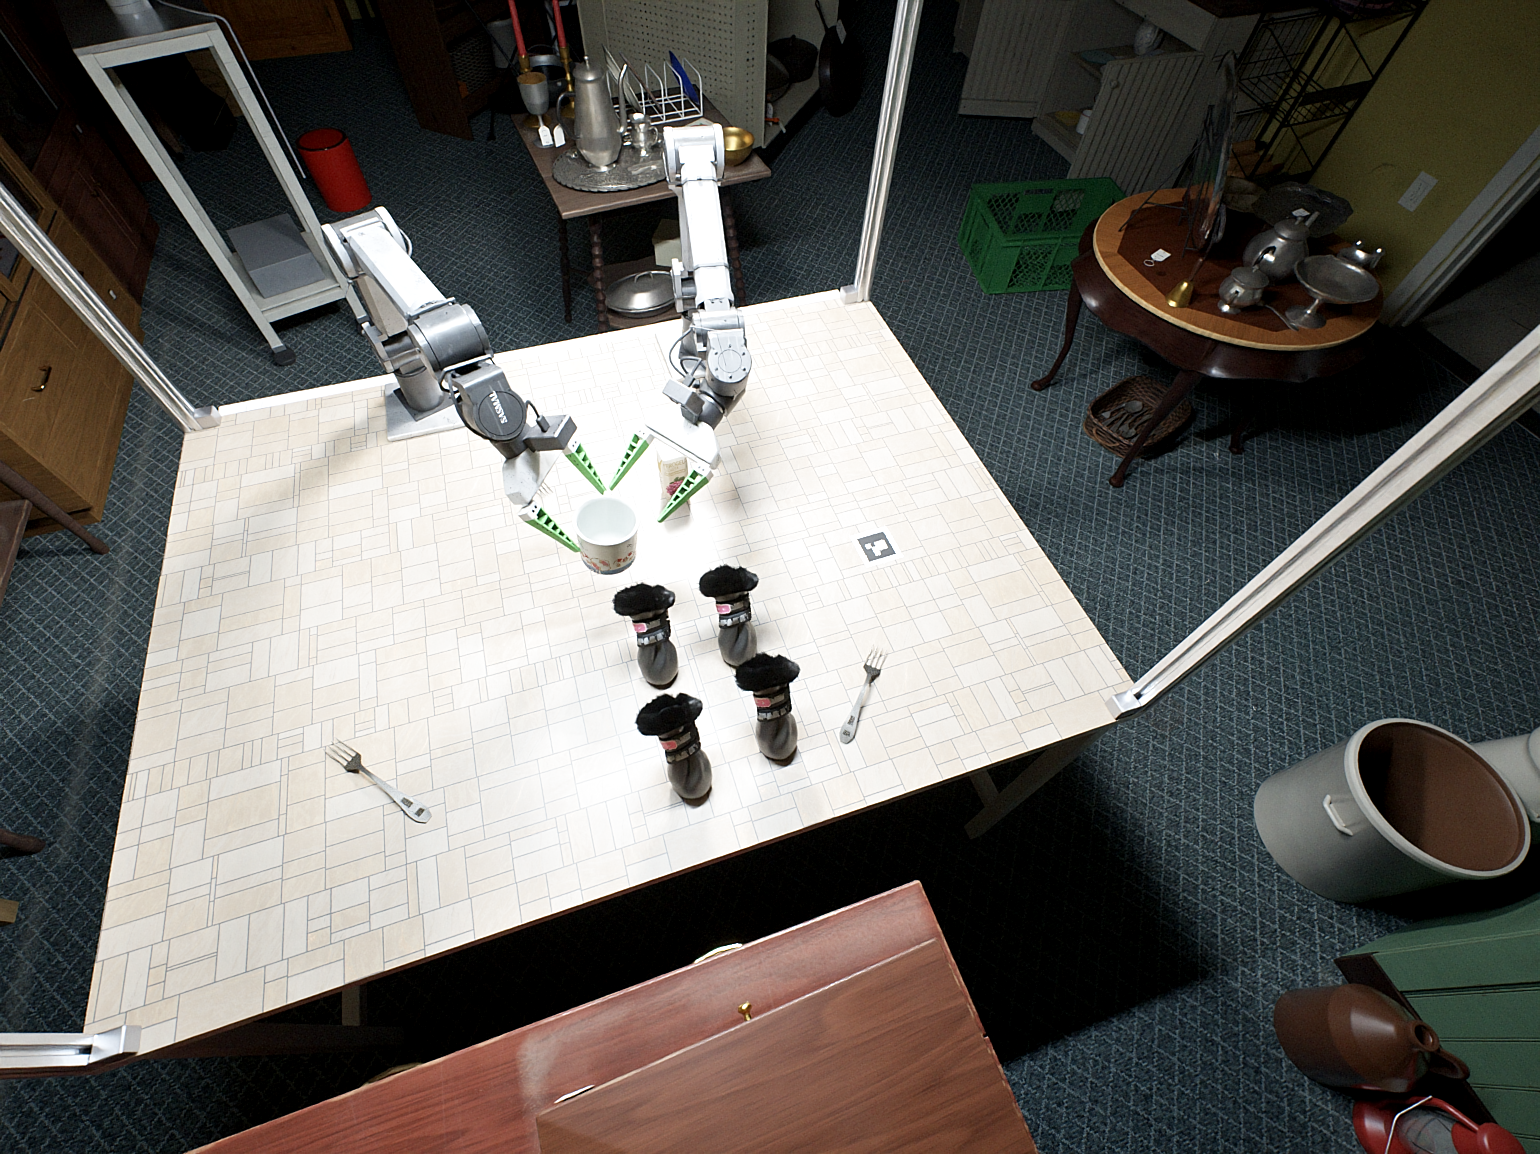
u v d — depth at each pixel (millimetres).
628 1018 667
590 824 879
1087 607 1994
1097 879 1587
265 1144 611
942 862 1602
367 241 862
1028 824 1653
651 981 685
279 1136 614
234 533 1125
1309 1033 1339
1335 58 2686
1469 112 2358
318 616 1041
